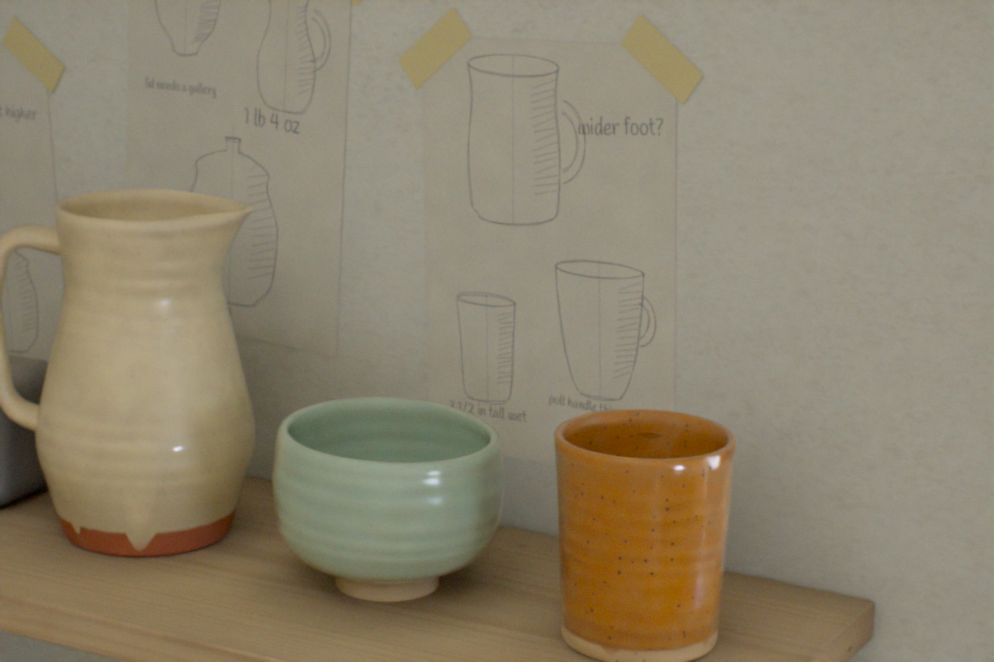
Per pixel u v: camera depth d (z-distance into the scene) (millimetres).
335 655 1040
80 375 1140
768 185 1111
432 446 1166
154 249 1126
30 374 1232
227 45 1251
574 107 1154
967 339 1076
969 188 1062
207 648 1053
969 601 1101
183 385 1140
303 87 1232
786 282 1116
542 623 1083
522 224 1182
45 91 1320
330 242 1243
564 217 1169
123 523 1150
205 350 1150
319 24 1220
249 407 1184
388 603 1105
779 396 1129
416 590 1111
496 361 1205
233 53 1251
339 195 1234
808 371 1119
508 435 1210
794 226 1108
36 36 1316
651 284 1152
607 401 1177
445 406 1156
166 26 1269
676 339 1151
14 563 1150
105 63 1296
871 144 1081
